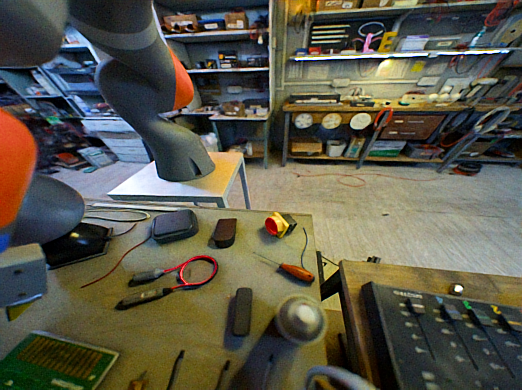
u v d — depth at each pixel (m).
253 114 1.870
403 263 1.123
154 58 0.353
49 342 0.270
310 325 0.180
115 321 0.303
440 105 1.524
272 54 1.631
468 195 1.702
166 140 0.554
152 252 0.420
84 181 2.100
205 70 1.725
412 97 1.711
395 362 0.222
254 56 1.857
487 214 1.478
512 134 1.872
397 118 1.633
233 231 0.444
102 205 0.563
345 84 1.933
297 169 2.235
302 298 0.210
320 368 0.173
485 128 1.637
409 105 1.625
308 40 1.705
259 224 0.489
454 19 1.485
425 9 1.380
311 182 1.966
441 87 1.880
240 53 1.852
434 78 1.796
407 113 1.620
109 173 2.259
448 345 0.236
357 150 2.066
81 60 2.092
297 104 1.672
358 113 1.654
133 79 0.419
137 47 0.313
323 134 2.478
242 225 0.487
